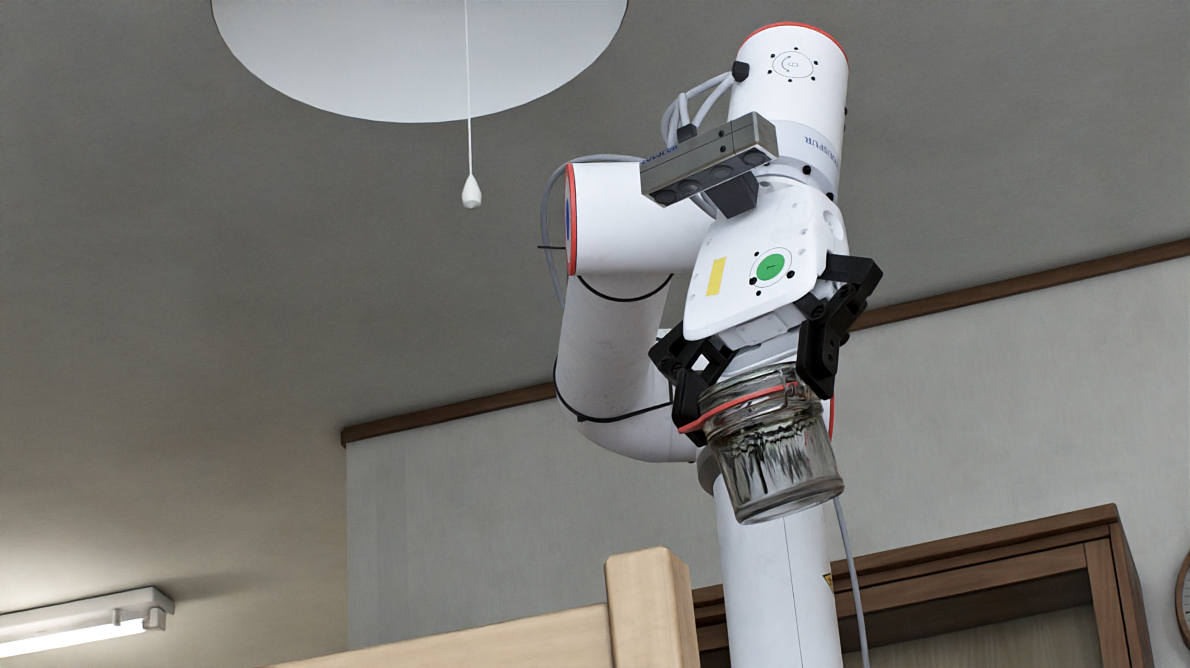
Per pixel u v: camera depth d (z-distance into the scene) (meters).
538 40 2.188
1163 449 3.930
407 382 4.388
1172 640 3.758
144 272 3.991
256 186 3.781
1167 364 4.005
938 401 4.129
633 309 1.668
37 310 4.079
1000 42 3.552
